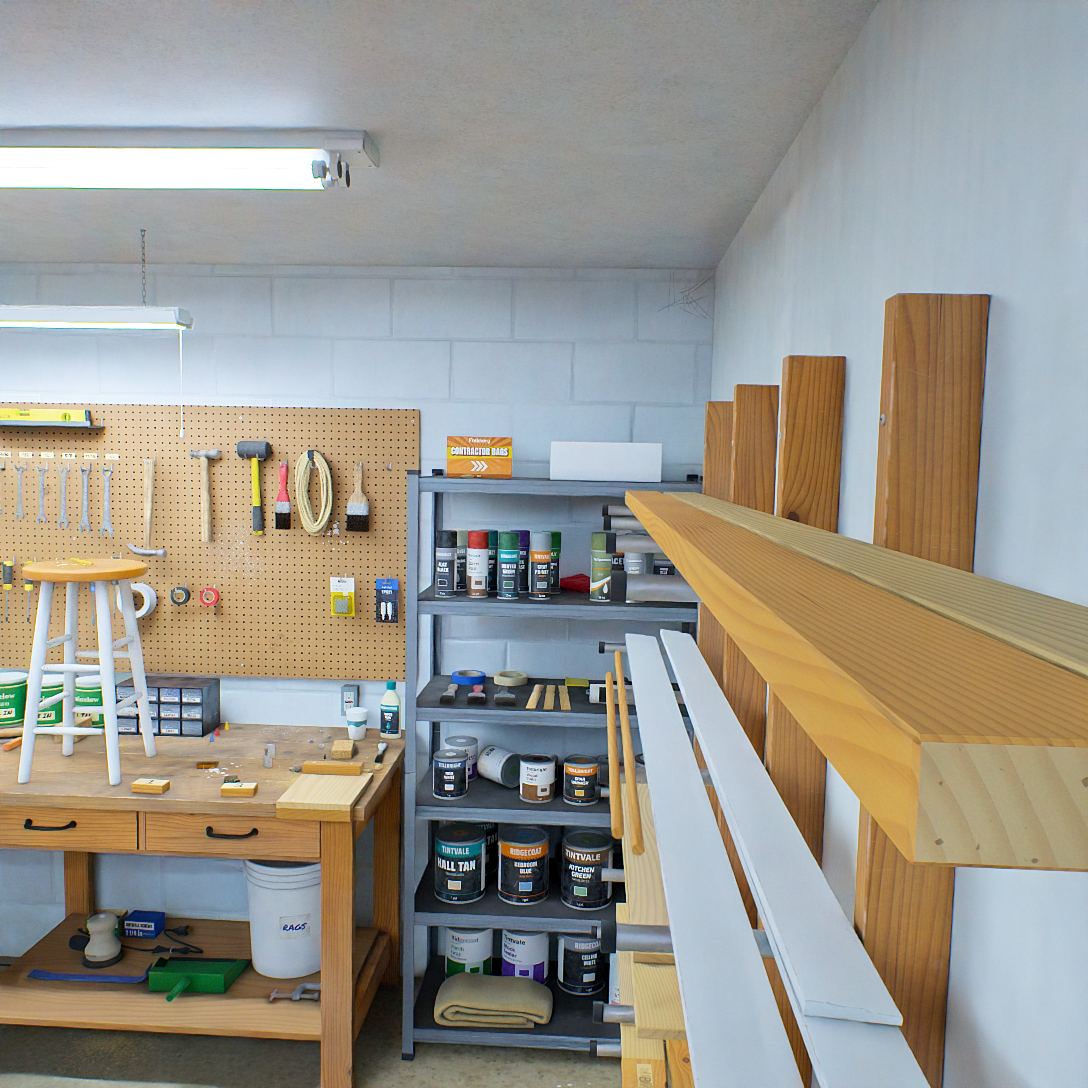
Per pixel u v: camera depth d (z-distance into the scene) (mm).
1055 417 773
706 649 2538
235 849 2655
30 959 3058
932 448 922
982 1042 883
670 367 3154
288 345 3219
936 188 1064
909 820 269
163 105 1758
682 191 2240
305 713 3325
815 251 1661
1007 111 881
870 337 1309
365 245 2877
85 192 2356
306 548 3254
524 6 1347
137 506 3275
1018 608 517
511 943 3136
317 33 1446
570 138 1890
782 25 1388
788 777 1490
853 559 777
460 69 1568
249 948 3155
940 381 916
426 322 3186
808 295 1708
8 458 3286
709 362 3146
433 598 2842
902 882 960
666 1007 1522
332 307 3200
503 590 2858
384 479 3219
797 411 1442
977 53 956
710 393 3154
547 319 3163
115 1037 2998
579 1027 2935
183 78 1630
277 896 2941
